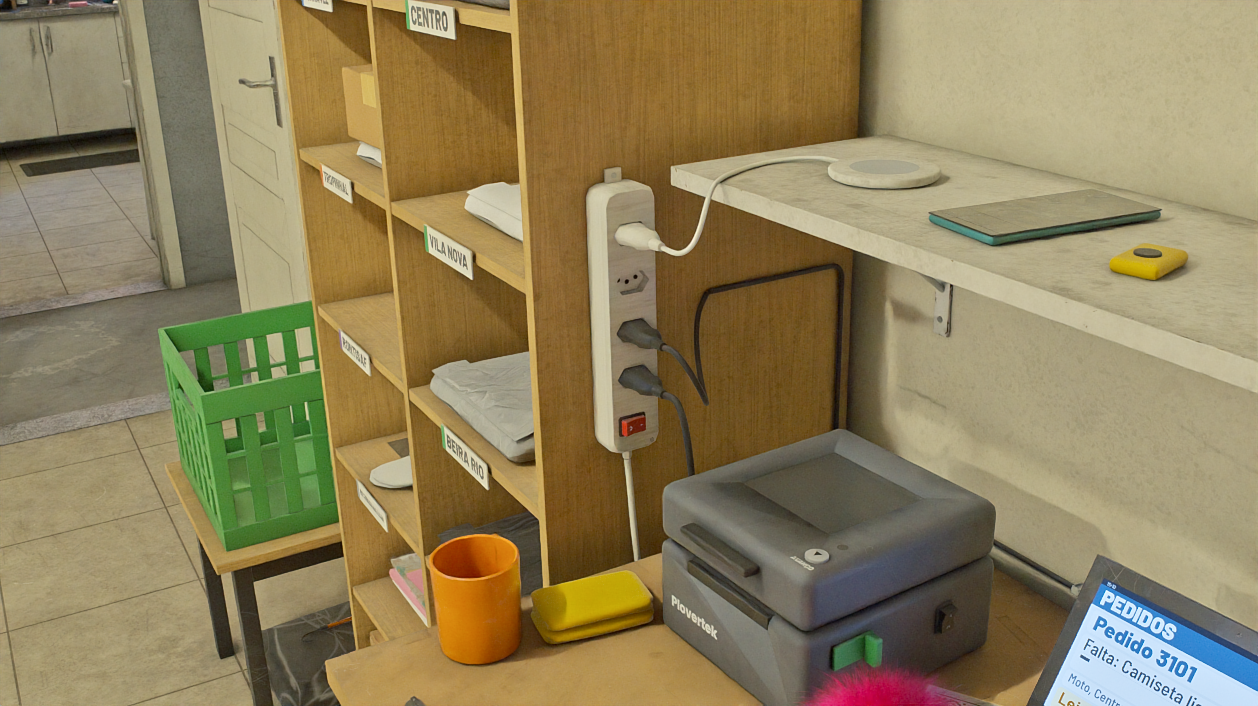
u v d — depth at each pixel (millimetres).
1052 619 1115
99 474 3212
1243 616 976
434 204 1419
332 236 1822
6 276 4963
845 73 1225
